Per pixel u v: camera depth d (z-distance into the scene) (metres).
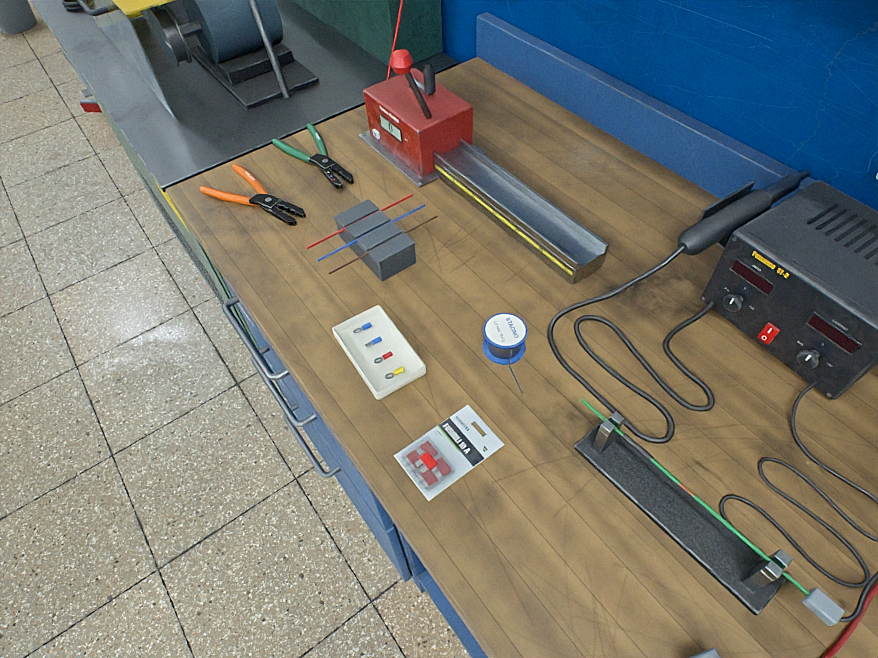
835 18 0.634
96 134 2.666
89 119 2.751
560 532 0.553
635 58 0.874
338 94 1.154
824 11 0.639
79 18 1.439
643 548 0.541
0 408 1.740
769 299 0.626
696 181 0.861
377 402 0.654
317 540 1.448
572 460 0.599
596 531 0.552
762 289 0.628
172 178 1.004
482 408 0.643
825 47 0.657
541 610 0.511
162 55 1.294
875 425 0.608
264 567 1.412
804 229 0.621
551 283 0.755
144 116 1.135
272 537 1.457
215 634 1.324
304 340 0.715
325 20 1.351
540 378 0.664
